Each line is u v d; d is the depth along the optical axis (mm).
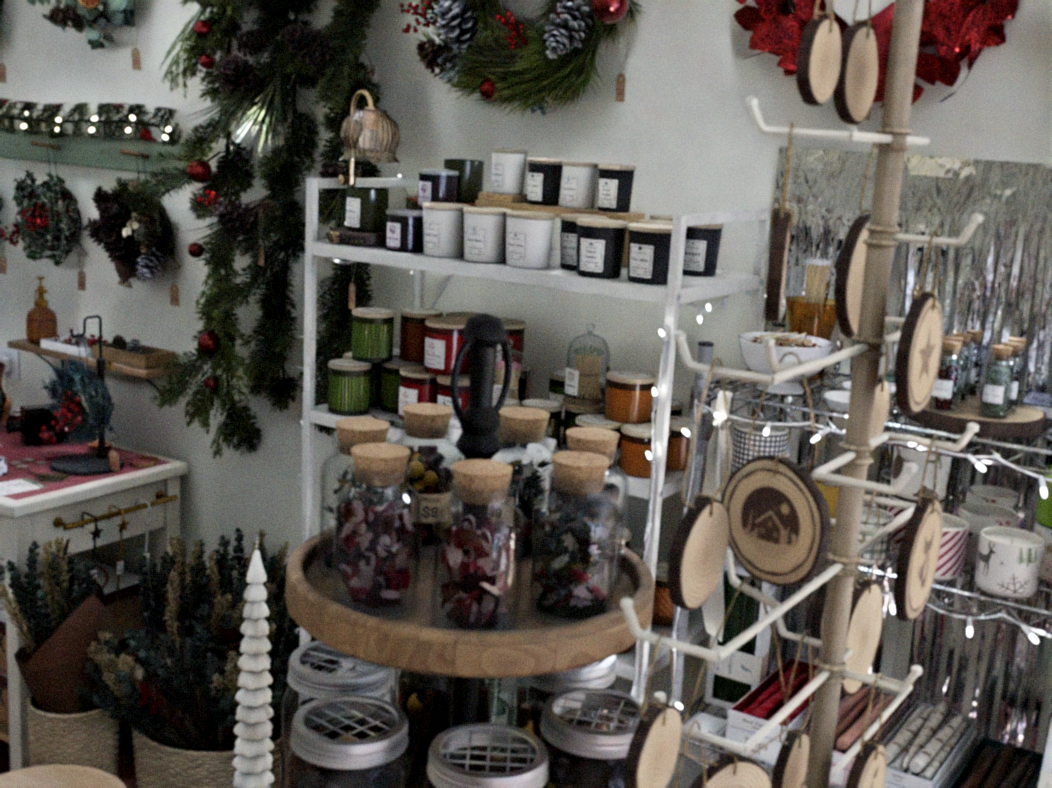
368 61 2849
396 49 2803
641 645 2184
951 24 2078
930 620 2330
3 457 3124
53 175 3337
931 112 2211
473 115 2720
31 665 2849
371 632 802
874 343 749
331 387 2476
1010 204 2154
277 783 2946
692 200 2476
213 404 3142
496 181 2378
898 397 728
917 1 711
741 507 706
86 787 1108
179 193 3230
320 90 2731
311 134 2927
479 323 866
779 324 2343
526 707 987
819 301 2227
